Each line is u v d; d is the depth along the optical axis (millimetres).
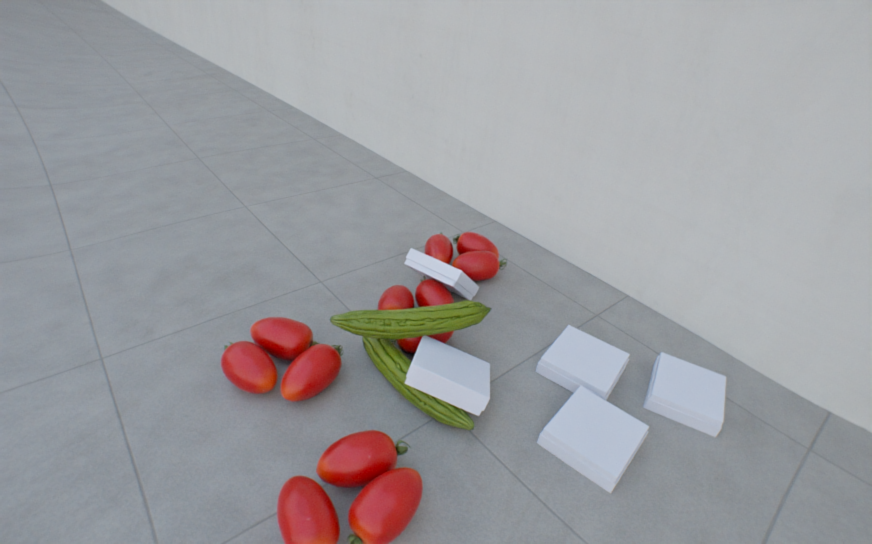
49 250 719
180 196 913
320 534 359
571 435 484
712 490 464
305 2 1258
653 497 454
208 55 2035
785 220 545
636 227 709
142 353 557
